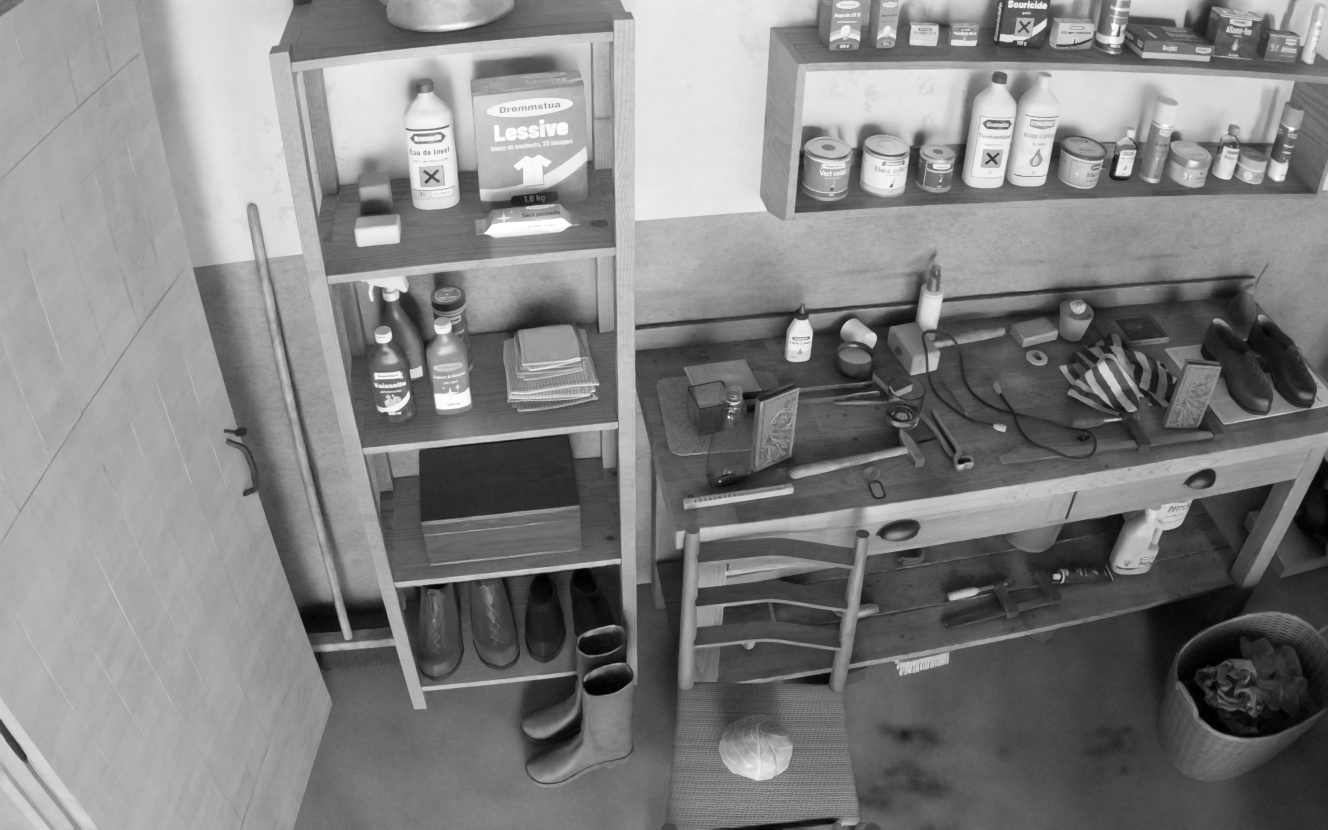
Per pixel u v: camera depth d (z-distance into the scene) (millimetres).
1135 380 2482
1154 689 2805
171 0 1852
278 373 2369
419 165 2024
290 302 2337
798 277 2544
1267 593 3061
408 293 2382
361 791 2563
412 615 2896
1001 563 2917
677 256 2449
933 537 2349
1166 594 2811
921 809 2549
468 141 2178
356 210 2093
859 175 2326
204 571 1994
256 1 1896
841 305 2619
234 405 2483
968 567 2908
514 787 2598
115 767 1620
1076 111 2374
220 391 2041
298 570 2867
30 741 1372
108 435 1614
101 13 1456
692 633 2220
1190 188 2361
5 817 1521
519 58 2084
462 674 2749
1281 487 2596
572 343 2305
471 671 2757
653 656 2932
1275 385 2484
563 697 2819
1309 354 3075
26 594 1377
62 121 1398
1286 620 2661
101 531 1601
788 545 2139
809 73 2213
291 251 2257
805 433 2353
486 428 2232
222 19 1902
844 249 2516
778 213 2242
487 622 2764
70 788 1470
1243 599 2848
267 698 2314
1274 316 2932
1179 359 2577
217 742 2041
